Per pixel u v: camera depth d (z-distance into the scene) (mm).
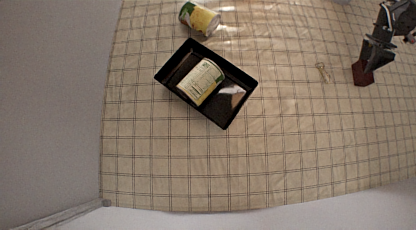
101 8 463
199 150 475
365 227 230
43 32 266
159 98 506
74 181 354
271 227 311
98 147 472
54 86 309
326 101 501
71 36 350
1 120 190
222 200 447
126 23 565
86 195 391
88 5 398
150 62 530
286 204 441
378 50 396
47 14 268
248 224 339
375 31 410
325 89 509
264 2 579
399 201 289
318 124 487
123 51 540
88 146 425
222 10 570
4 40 187
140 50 540
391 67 530
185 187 455
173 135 484
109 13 513
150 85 514
